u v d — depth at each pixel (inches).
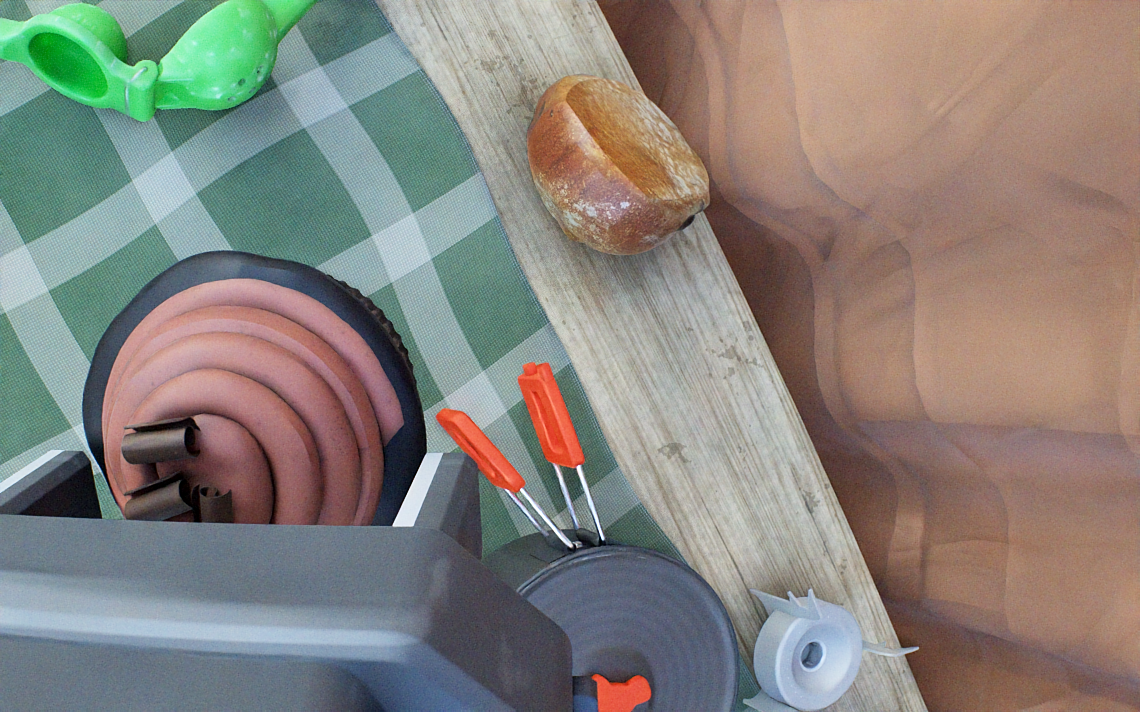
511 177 21.79
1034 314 19.12
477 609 4.28
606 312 22.70
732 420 24.03
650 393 23.15
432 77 21.05
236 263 6.63
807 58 20.63
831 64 19.90
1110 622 20.48
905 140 18.67
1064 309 18.41
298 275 6.64
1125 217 16.43
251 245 19.54
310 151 19.99
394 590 4.05
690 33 24.53
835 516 25.31
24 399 17.70
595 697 4.66
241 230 19.45
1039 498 22.27
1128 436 17.19
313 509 6.21
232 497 5.98
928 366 21.97
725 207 25.19
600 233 19.75
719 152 24.21
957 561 25.20
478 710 3.81
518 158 21.85
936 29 16.85
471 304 21.38
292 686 3.57
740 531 24.15
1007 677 26.71
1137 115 14.14
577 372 22.43
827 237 24.25
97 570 4.11
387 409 6.77
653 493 23.20
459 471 6.64
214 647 3.73
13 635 3.72
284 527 4.55
